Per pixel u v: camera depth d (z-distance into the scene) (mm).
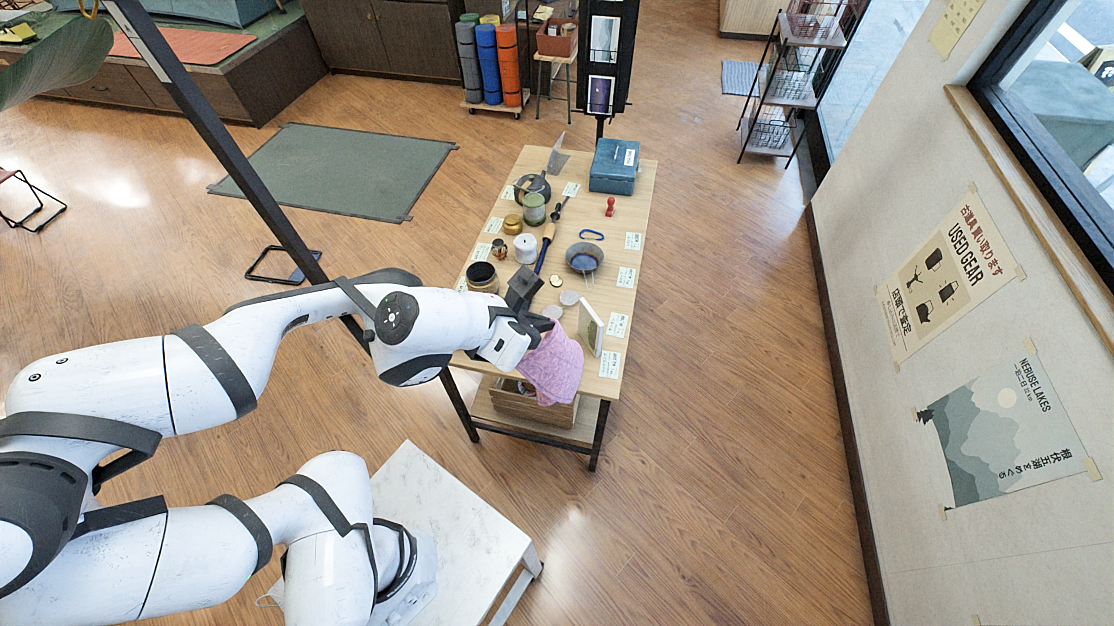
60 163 2993
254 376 468
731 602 1378
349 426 1769
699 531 1504
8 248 2472
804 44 2216
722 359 1924
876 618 1331
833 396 1804
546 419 1503
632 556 1462
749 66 3658
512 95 3078
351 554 556
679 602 1381
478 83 3085
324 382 1896
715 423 1743
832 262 2073
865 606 1364
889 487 1394
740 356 1932
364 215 2576
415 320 502
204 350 437
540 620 1360
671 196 2631
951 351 1245
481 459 1674
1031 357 1003
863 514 1485
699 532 1503
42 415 362
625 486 1602
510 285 651
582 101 1741
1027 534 939
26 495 337
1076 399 892
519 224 1395
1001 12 1298
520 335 595
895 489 1365
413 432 1747
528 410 1477
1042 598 886
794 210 2528
